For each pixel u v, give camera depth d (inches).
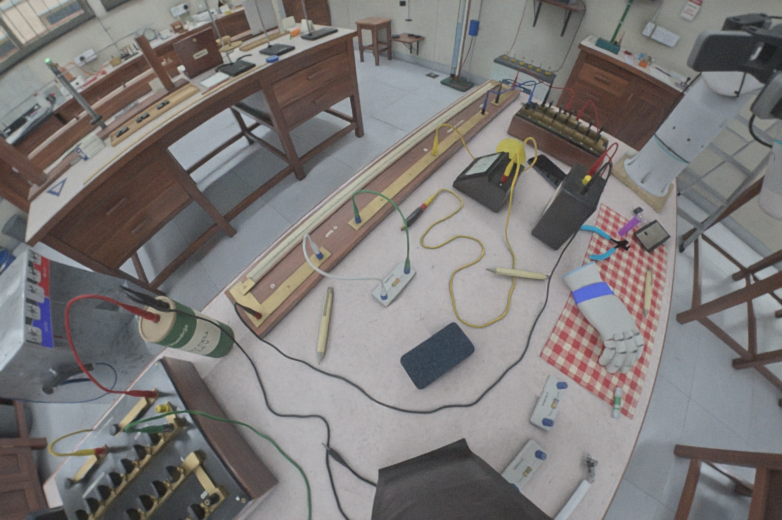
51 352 16.15
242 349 15.04
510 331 16.08
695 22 35.26
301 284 17.25
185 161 75.81
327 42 46.20
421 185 22.74
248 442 12.70
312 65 48.34
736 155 45.59
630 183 22.57
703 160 54.19
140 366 27.61
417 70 102.76
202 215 62.44
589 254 18.80
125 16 57.52
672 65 45.95
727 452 21.69
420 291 17.71
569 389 13.90
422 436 13.10
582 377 14.12
